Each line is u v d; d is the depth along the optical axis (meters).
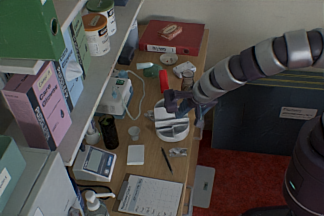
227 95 2.101
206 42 1.901
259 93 2.048
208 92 1.061
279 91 2.013
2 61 0.703
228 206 2.152
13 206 0.673
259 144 2.354
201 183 2.249
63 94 0.959
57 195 0.777
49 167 0.736
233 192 2.219
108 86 1.530
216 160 2.401
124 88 1.517
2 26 0.651
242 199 2.182
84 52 1.122
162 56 1.806
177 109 1.183
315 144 1.233
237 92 2.072
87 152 1.313
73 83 1.017
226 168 2.351
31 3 0.609
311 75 2.039
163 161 1.351
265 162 2.371
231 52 2.107
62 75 0.941
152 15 2.024
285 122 2.173
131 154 1.365
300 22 1.898
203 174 2.297
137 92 1.639
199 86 1.097
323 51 0.867
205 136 2.557
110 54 1.215
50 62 0.838
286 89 1.994
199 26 1.941
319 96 1.989
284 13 1.878
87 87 1.096
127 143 1.423
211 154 2.439
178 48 1.806
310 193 1.308
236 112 2.185
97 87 1.094
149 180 1.288
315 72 2.056
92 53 1.202
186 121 1.441
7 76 0.971
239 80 0.989
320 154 1.237
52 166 0.741
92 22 1.153
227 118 2.235
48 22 0.644
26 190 0.697
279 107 2.097
